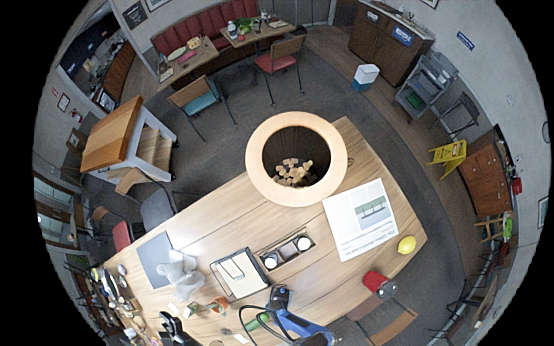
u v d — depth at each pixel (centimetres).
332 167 37.3
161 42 137.0
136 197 150.0
